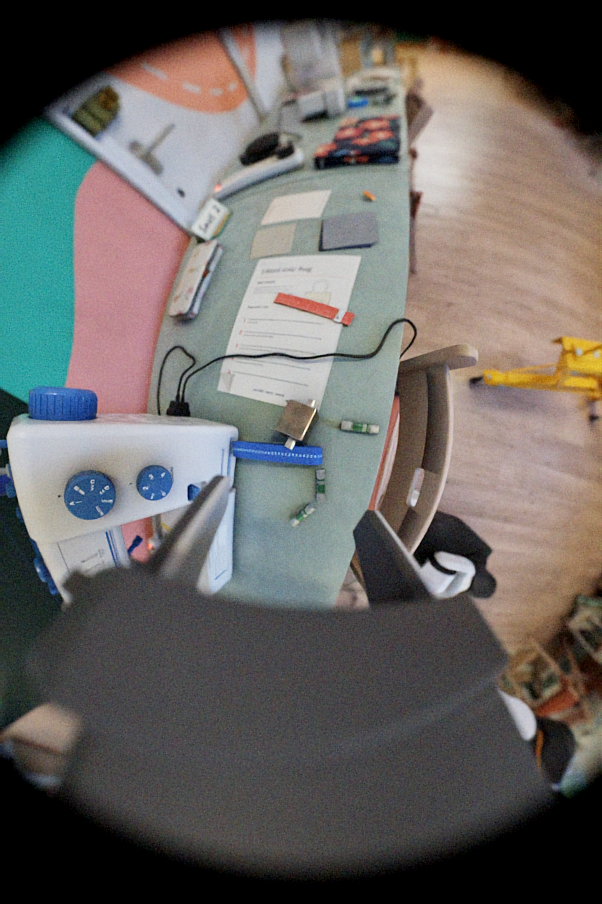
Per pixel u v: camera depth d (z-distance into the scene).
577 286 0.389
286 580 0.337
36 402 0.079
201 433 0.229
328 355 0.253
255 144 0.161
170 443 0.191
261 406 0.306
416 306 0.793
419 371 0.264
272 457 0.269
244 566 0.365
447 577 0.573
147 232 0.236
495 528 0.788
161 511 0.195
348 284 0.238
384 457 0.485
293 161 0.190
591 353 0.235
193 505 0.057
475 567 0.614
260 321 0.288
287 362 0.283
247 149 0.172
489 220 0.506
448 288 0.717
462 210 0.548
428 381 0.252
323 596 0.317
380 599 0.063
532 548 0.705
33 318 0.124
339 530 0.291
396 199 0.180
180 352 0.355
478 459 0.798
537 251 0.445
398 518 0.313
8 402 0.124
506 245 0.519
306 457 0.262
